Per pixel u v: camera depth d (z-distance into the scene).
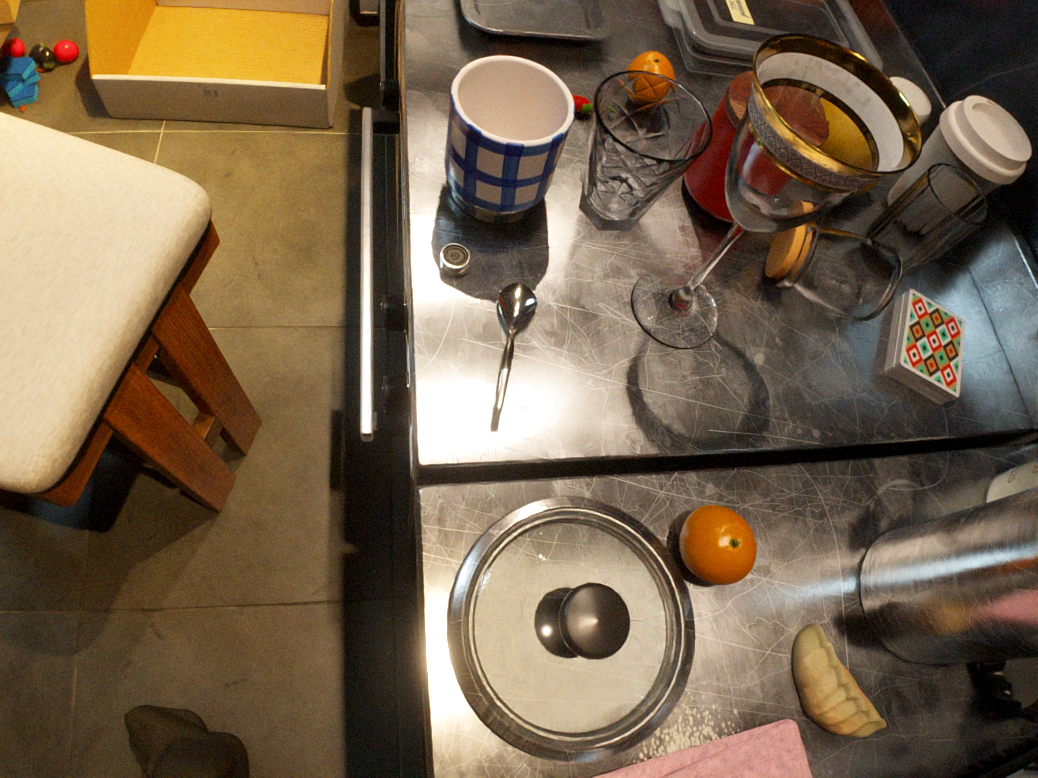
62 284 0.644
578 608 0.336
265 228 1.464
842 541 0.438
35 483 0.595
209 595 1.117
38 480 0.595
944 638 0.354
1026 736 0.396
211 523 1.171
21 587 1.054
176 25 1.694
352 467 1.265
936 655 0.371
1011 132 0.492
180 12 1.720
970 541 0.338
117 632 1.059
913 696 0.398
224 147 1.543
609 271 0.501
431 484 0.405
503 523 0.389
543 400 0.443
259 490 1.213
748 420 0.466
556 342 0.465
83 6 1.681
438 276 0.471
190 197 0.745
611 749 0.344
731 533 0.373
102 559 1.105
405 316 0.599
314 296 1.412
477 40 0.591
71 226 0.675
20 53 1.541
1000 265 0.548
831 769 0.369
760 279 0.526
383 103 0.729
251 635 1.103
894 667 0.404
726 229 0.543
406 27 0.582
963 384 0.521
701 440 0.452
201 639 1.083
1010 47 0.529
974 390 0.521
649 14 0.660
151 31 1.670
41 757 0.945
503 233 0.498
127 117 1.524
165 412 0.839
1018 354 0.532
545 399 0.443
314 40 1.752
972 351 0.540
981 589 0.321
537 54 0.597
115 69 1.515
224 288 1.380
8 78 1.450
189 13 1.723
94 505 1.142
